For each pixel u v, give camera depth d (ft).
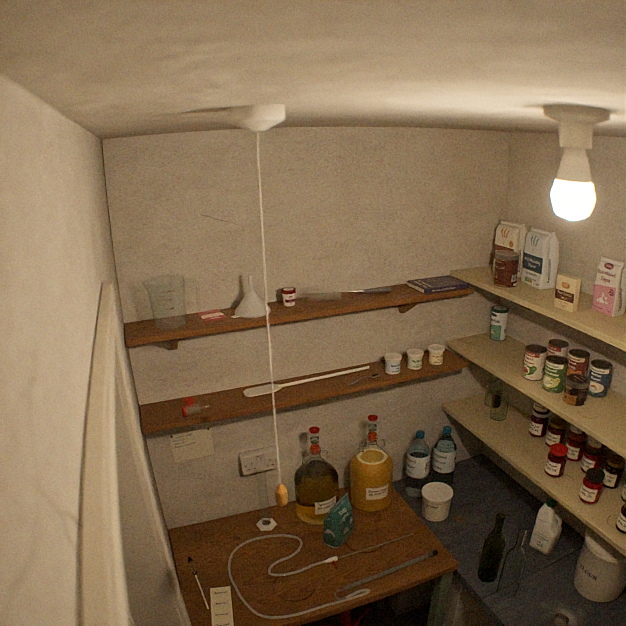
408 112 2.842
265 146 5.143
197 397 5.650
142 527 3.288
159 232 5.019
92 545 0.922
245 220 5.318
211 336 5.576
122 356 2.937
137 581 3.413
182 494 6.059
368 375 6.102
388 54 0.935
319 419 6.461
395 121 4.095
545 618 4.682
